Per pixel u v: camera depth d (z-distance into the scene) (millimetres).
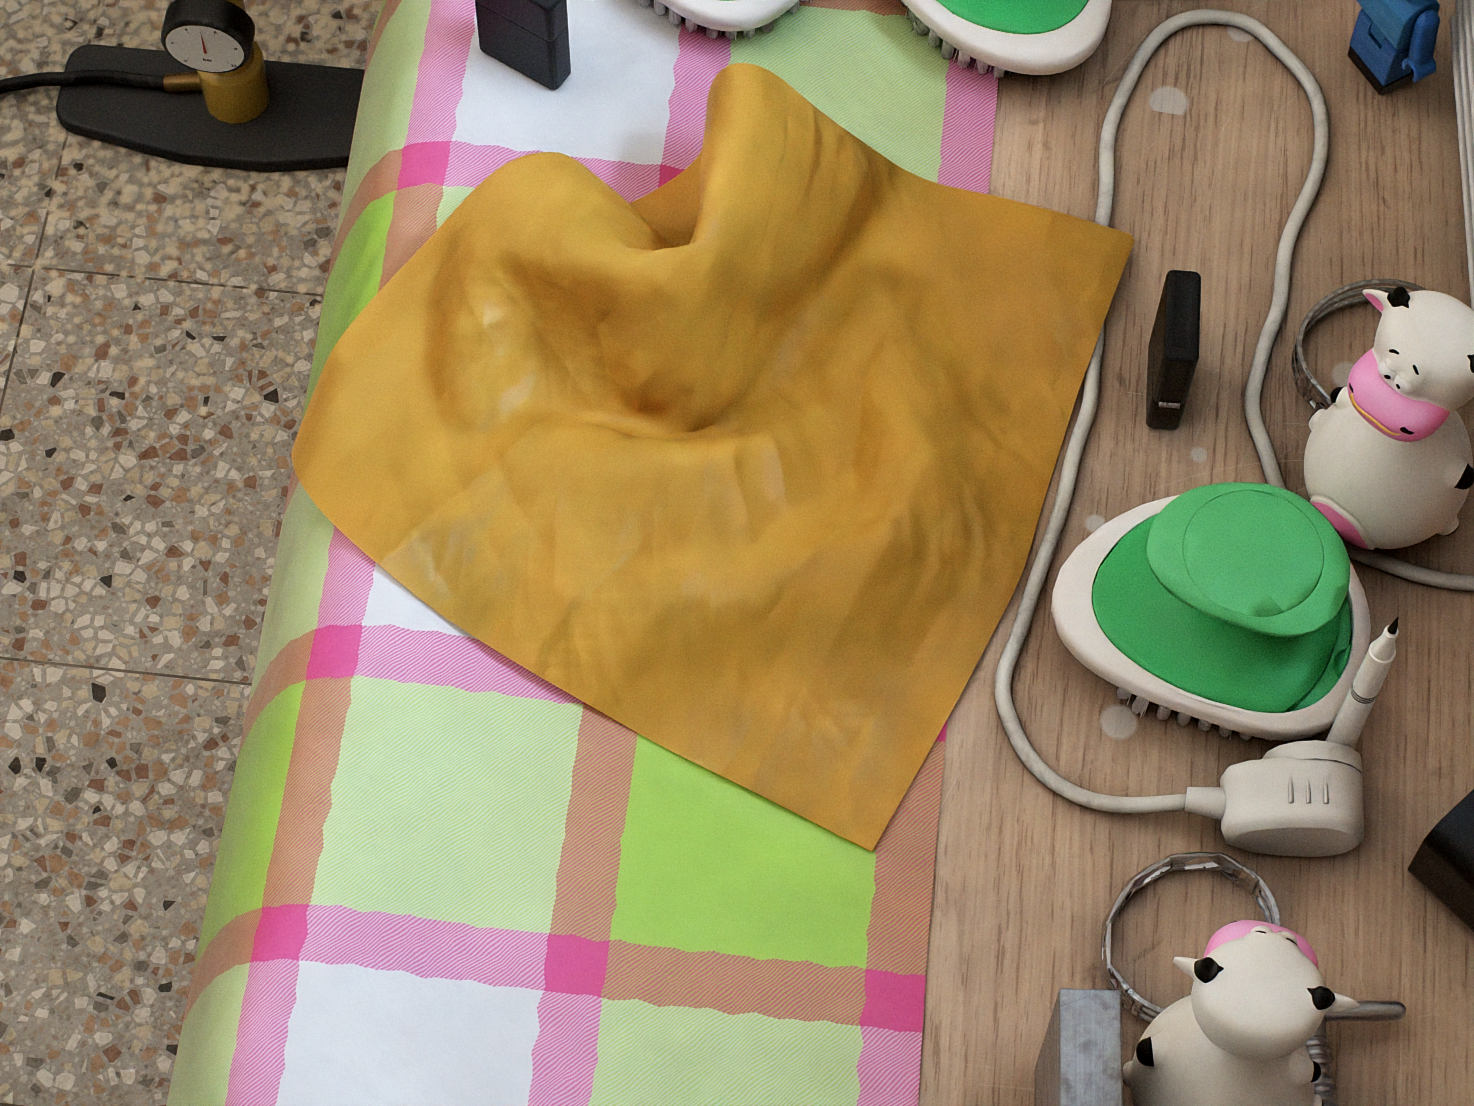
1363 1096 1090
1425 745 1148
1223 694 1123
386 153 1267
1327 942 1114
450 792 1132
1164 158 1258
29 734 2097
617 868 1123
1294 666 1127
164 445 2193
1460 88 1228
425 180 1246
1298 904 1120
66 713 2104
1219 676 1125
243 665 2120
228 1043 1100
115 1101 1988
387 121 1278
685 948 1110
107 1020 2011
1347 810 1102
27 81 2302
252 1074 1087
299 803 1132
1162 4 1291
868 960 1109
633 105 1265
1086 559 1147
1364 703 1085
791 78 1271
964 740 1147
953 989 1105
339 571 1173
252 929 1119
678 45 1278
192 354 2225
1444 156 1260
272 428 2200
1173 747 1146
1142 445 1201
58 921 2040
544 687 1153
